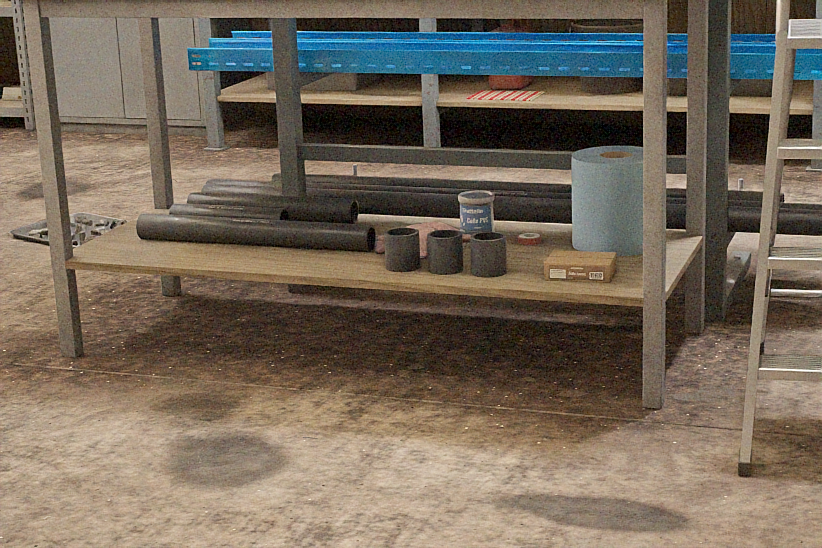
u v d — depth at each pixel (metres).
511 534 2.667
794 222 3.682
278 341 3.722
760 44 3.767
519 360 3.522
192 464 3.019
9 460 3.076
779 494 2.779
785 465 2.900
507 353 3.572
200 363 3.591
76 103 6.431
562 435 3.085
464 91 5.810
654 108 3.029
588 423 3.140
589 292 3.194
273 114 6.648
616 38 4.033
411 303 3.974
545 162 3.778
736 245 4.378
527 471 2.922
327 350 3.644
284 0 3.236
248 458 3.037
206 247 3.664
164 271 3.515
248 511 2.800
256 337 3.758
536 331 3.716
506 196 3.955
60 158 3.555
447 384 3.391
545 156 3.774
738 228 3.736
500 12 3.086
